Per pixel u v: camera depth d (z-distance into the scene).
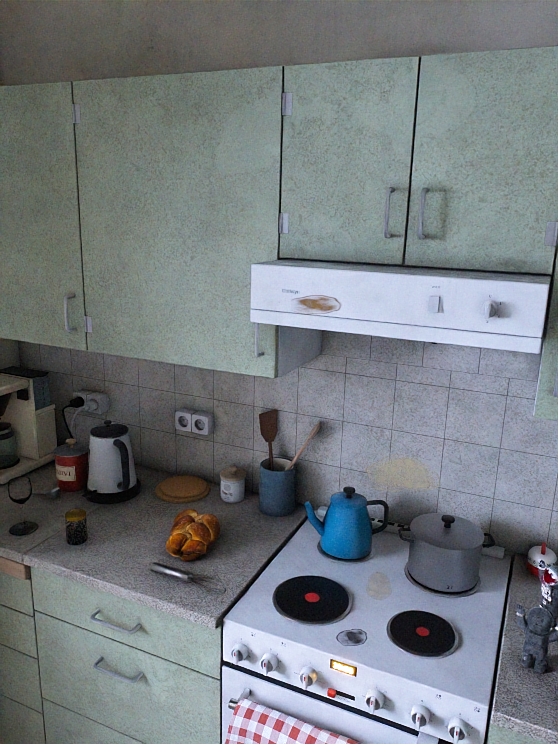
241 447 1.993
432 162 1.247
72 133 1.597
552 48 1.117
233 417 1.979
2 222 1.769
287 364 1.572
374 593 1.510
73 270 1.700
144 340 1.653
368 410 1.778
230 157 1.428
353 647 1.322
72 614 1.621
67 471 1.958
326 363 1.800
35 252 1.743
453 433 1.689
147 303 1.621
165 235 1.550
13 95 1.648
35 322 1.804
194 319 1.572
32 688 1.770
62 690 1.713
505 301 1.106
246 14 1.669
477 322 1.135
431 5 1.477
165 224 1.543
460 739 1.188
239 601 1.466
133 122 1.514
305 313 1.275
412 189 1.275
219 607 1.429
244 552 1.660
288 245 1.418
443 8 1.468
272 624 1.388
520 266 1.223
